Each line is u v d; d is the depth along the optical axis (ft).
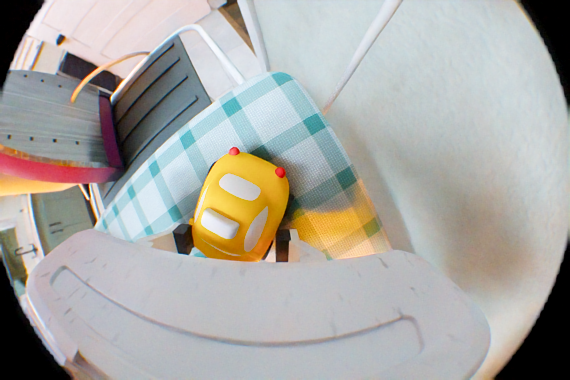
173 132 0.487
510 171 0.168
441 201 0.548
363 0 0.337
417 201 0.755
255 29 1.415
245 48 3.344
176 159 0.430
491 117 0.191
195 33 3.414
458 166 0.388
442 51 0.239
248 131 0.415
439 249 0.657
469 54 0.166
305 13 0.665
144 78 0.493
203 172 0.425
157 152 0.439
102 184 0.523
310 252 0.281
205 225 0.246
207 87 3.423
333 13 0.510
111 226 0.463
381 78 0.561
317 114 0.407
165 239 0.296
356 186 0.403
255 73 3.348
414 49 0.325
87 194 0.432
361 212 0.403
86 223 3.236
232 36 3.354
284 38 1.139
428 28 0.228
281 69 1.834
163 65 0.486
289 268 0.206
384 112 0.683
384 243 0.402
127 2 1.410
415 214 0.826
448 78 0.276
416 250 0.968
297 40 0.984
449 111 0.335
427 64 0.317
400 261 0.196
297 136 0.408
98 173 0.370
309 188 0.410
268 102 0.410
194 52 3.426
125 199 0.450
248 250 0.294
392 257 0.210
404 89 0.479
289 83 0.405
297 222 0.414
